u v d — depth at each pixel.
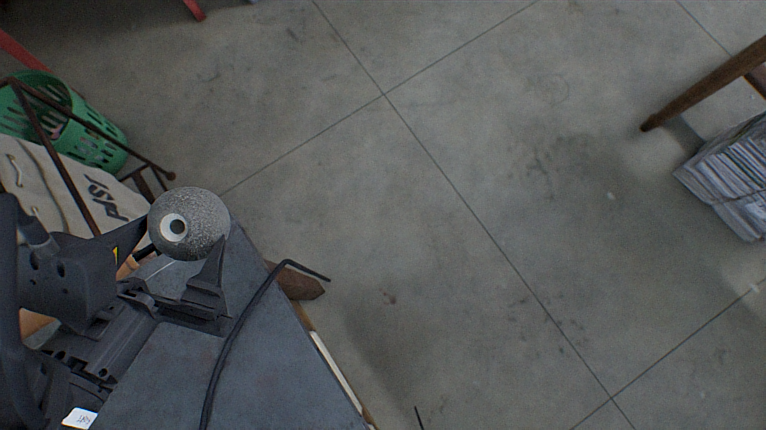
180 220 0.378
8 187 0.623
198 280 0.312
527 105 1.324
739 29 1.382
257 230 1.237
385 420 1.124
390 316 1.183
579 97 1.330
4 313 0.175
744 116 1.315
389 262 1.216
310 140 1.298
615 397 1.136
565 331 1.174
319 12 1.398
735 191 1.148
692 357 1.158
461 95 1.331
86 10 1.399
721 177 1.156
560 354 1.160
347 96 1.330
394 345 1.166
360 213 1.248
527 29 1.383
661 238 1.231
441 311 1.186
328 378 0.429
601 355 1.160
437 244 1.228
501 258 1.219
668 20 1.390
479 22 1.389
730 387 1.141
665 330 1.174
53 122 1.312
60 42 1.373
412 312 1.186
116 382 0.285
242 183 1.268
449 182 1.269
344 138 1.299
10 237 0.184
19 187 0.648
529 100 1.328
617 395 1.137
